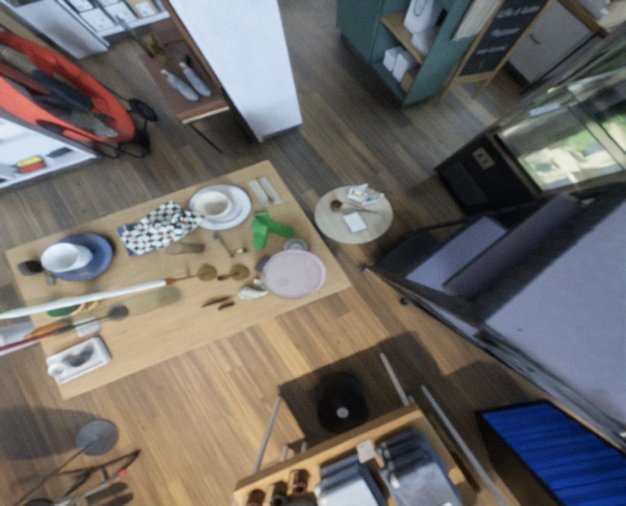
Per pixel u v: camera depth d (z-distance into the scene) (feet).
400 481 2.025
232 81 3.239
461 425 3.943
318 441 3.900
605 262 1.097
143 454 3.867
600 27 3.625
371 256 4.519
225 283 2.010
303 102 5.213
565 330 1.036
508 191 3.271
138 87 5.300
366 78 5.337
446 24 3.129
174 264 2.043
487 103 5.199
